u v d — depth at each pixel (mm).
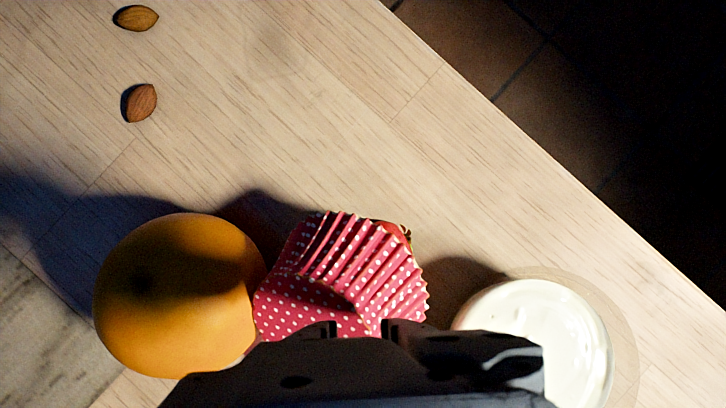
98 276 199
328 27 256
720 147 1210
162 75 255
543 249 253
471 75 1112
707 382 251
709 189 1106
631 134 1109
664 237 1103
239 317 199
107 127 254
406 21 1116
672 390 251
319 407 66
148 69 255
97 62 255
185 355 192
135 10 250
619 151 1108
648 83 1112
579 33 1116
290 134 254
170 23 256
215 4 256
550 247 253
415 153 254
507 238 253
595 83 1112
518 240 253
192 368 198
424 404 66
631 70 1113
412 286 201
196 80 255
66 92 255
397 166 254
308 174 254
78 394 249
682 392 251
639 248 253
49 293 250
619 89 1112
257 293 197
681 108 1111
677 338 252
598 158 1108
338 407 66
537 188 254
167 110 255
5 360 250
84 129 254
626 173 1107
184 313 186
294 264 189
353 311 178
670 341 252
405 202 254
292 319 194
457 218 253
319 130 255
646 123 1110
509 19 1116
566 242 253
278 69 255
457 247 253
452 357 81
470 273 253
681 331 252
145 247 194
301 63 255
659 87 1112
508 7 1117
